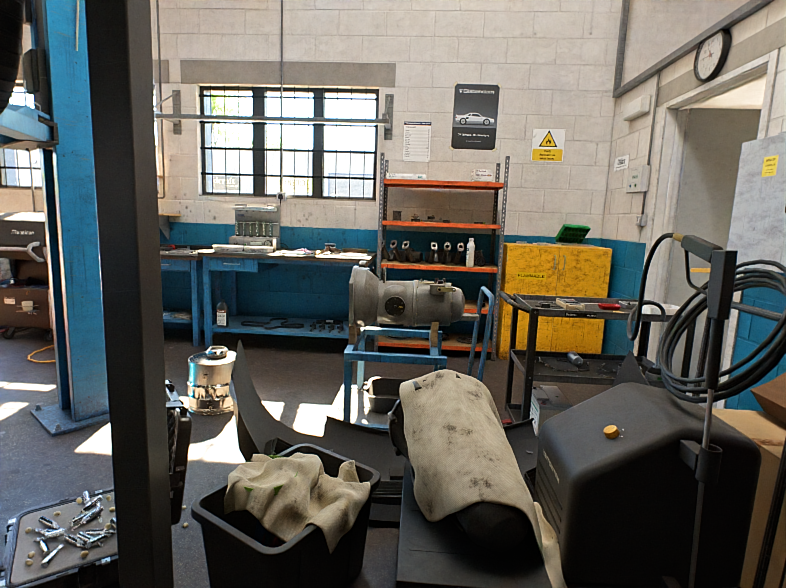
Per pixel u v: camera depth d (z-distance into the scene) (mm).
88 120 2519
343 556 1516
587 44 4232
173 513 1614
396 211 4231
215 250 4070
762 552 1304
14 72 1030
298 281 4751
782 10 2294
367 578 1611
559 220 4484
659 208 3454
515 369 3977
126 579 1248
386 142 4484
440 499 1332
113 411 1175
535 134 4376
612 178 4280
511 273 4125
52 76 2374
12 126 1942
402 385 1620
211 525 1334
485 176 4090
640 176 3585
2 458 2285
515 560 1267
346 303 4751
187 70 4503
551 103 4332
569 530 1363
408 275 4667
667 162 3401
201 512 1371
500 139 4411
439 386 1566
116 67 1045
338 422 2225
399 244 4623
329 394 3266
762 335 2330
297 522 1398
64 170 2464
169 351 4126
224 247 4056
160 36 4478
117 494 1210
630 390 1586
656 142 3492
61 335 2754
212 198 4682
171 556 1331
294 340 4640
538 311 2245
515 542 1251
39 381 3307
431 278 4653
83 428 2628
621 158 4092
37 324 4229
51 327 4219
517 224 4520
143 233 1126
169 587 1327
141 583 1246
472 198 4509
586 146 4365
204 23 4432
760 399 1727
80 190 2532
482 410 1507
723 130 3294
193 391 2846
